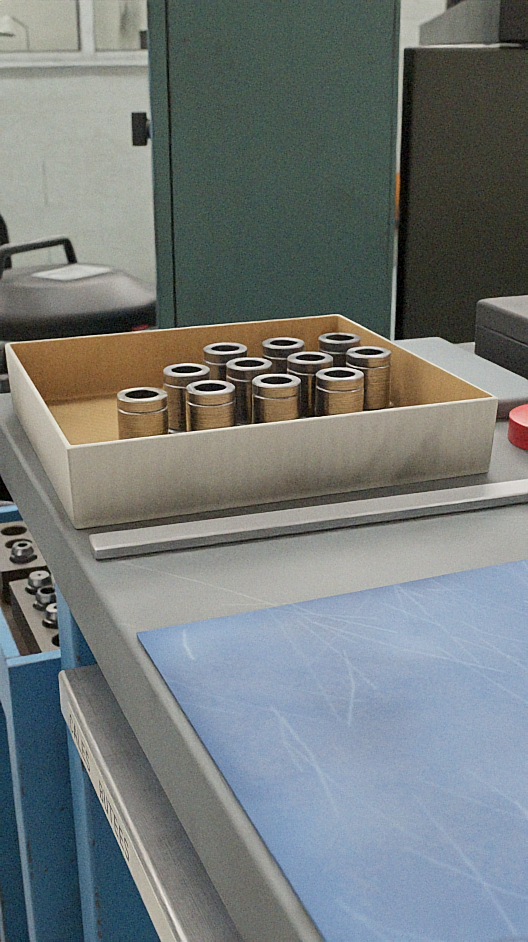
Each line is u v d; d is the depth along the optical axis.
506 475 0.573
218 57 1.173
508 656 0.399
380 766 0.339
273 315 1.264
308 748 0.348
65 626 0.719
